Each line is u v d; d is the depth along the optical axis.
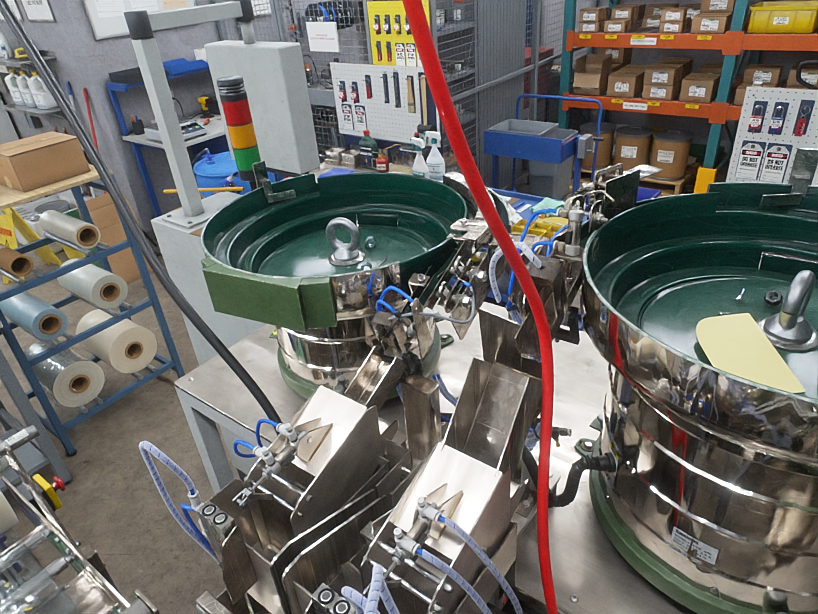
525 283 0.711
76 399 2.895
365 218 1.508
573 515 1.060
